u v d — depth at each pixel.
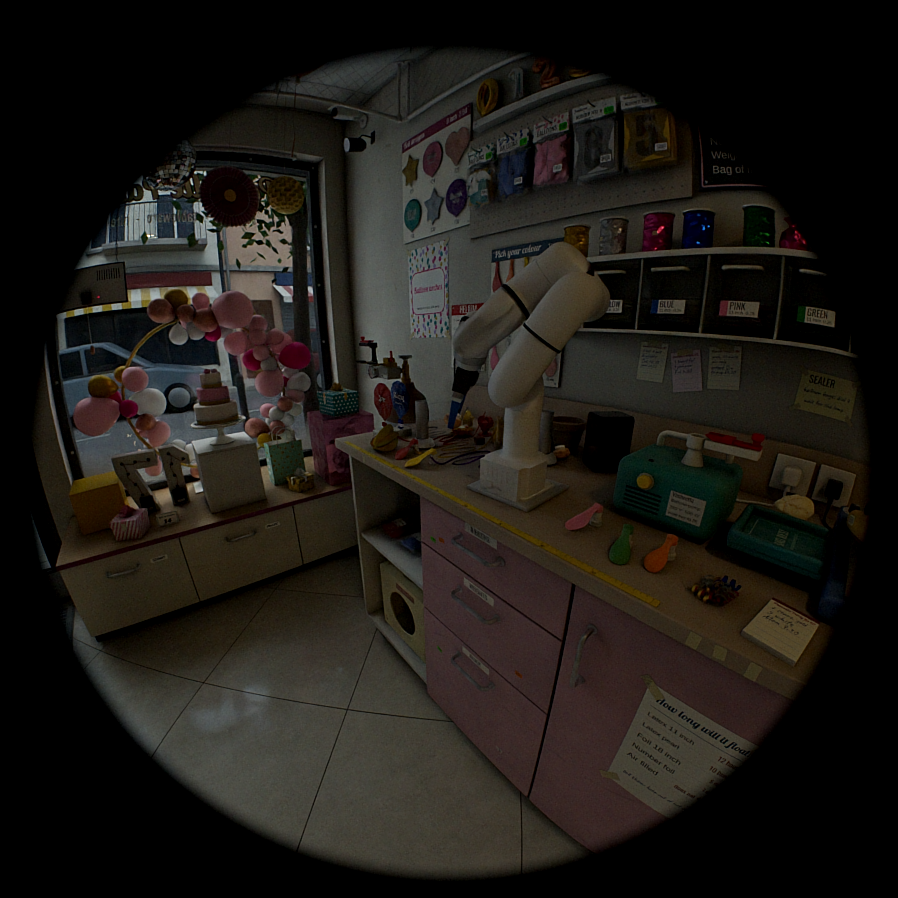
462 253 1.418
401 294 1.796
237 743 1.071
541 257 0.659
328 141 1.841
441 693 1.119
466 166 1.194
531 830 0.857
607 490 0.857
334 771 1.018
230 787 0.921
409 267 1.696
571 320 0.576
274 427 1.947
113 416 1.517
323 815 0.886
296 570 1.968
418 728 1.169
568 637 0.649
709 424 0.891
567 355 1.170
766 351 0.753
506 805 0.931
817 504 0.712
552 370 1.213
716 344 0.835
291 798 0.923
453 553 0.882
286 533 1.817
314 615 1.673
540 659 0.721
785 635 0.402
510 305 0.673
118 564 1.352
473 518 0.754
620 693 0.580
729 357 0.818
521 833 0.851
